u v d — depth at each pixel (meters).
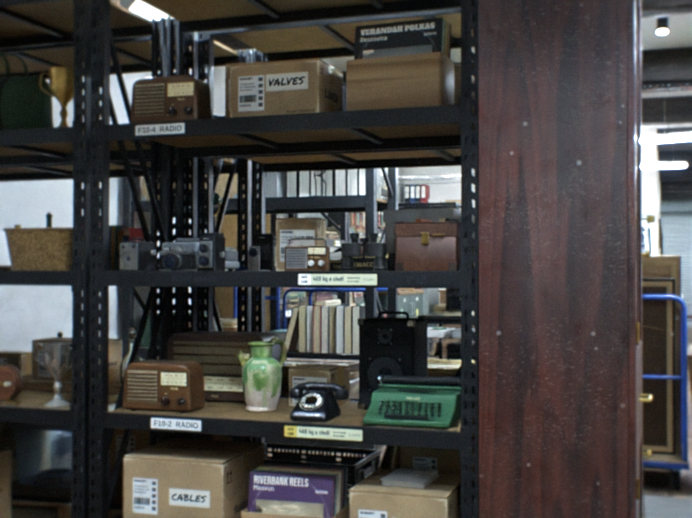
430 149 3.746
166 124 3.392
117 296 6.462
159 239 4.029
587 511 2.708
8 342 5.391
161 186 4.029
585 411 2.714
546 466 2.747
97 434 3.466
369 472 4.213
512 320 2.785
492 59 2.815
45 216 5.716
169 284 3.380
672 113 10.234
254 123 3.282
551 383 2.746
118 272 3.448
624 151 2.689
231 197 6.231
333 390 3.338
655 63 8.065
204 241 3.409
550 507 2.742
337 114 3.184
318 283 3.196
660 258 4.885
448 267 3.109
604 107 2.709
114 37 4.133
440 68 3.131
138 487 3.444
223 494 3.353
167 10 3.850
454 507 3.201
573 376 2.726
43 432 4.884
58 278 3.531
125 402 3.496
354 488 3.211
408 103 3.168
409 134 3.618
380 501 3.164
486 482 2.803
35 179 5.029
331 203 5.954
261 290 4.581
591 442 2.707
